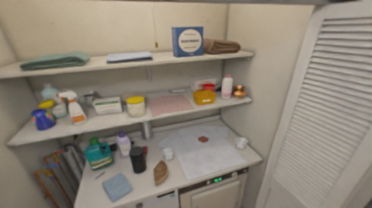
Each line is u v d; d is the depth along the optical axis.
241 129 1.524
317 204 0.828
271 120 1.158
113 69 1.294
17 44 1.042
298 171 0.880
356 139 0.623
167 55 1.181
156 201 1.148
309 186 0.844
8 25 0.991
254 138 1.370
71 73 1.211
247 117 1.408
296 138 0.858
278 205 1.065
